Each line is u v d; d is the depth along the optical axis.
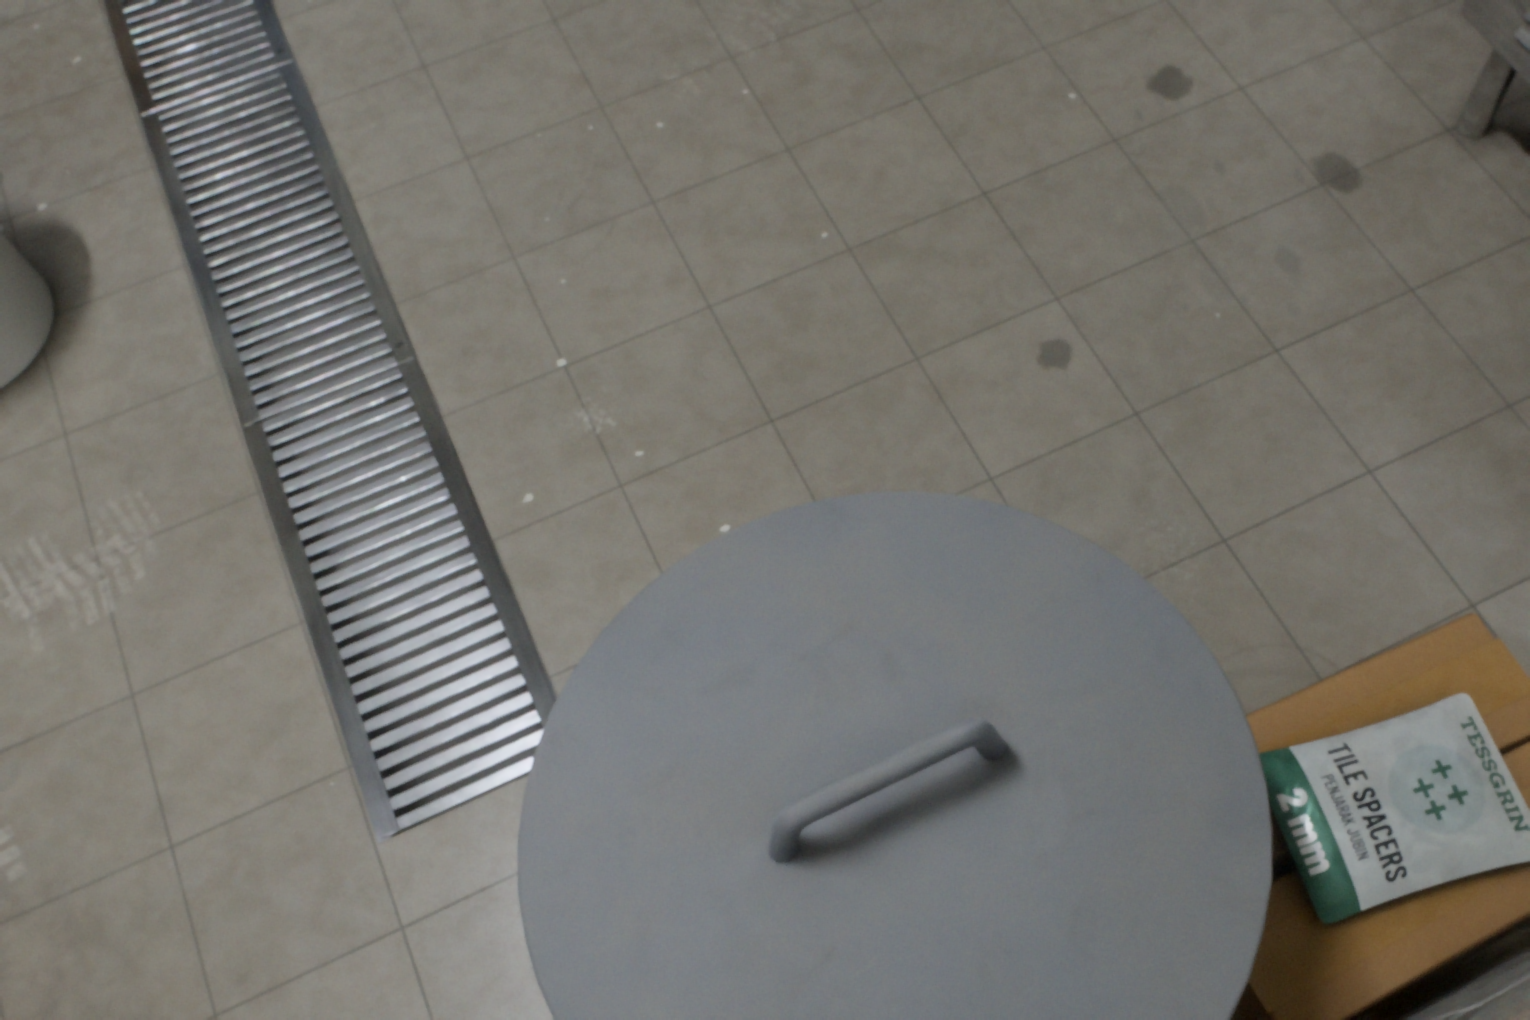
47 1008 1.001
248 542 1.169
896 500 0.575
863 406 1.206
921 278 1.266
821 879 0.484
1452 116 1.327
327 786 1.069
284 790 1.069
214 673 1.116
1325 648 1.088
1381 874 0.667
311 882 1.036
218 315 1.275
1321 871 0.675
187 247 1.313
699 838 0.496
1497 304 1.228
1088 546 0.562
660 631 0.547
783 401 1.212
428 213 1.324
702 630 0.543
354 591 1.141
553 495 1.178
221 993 1.001
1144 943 0.482
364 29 1.439
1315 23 1.389
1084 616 0.540
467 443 1.205
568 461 1.193
